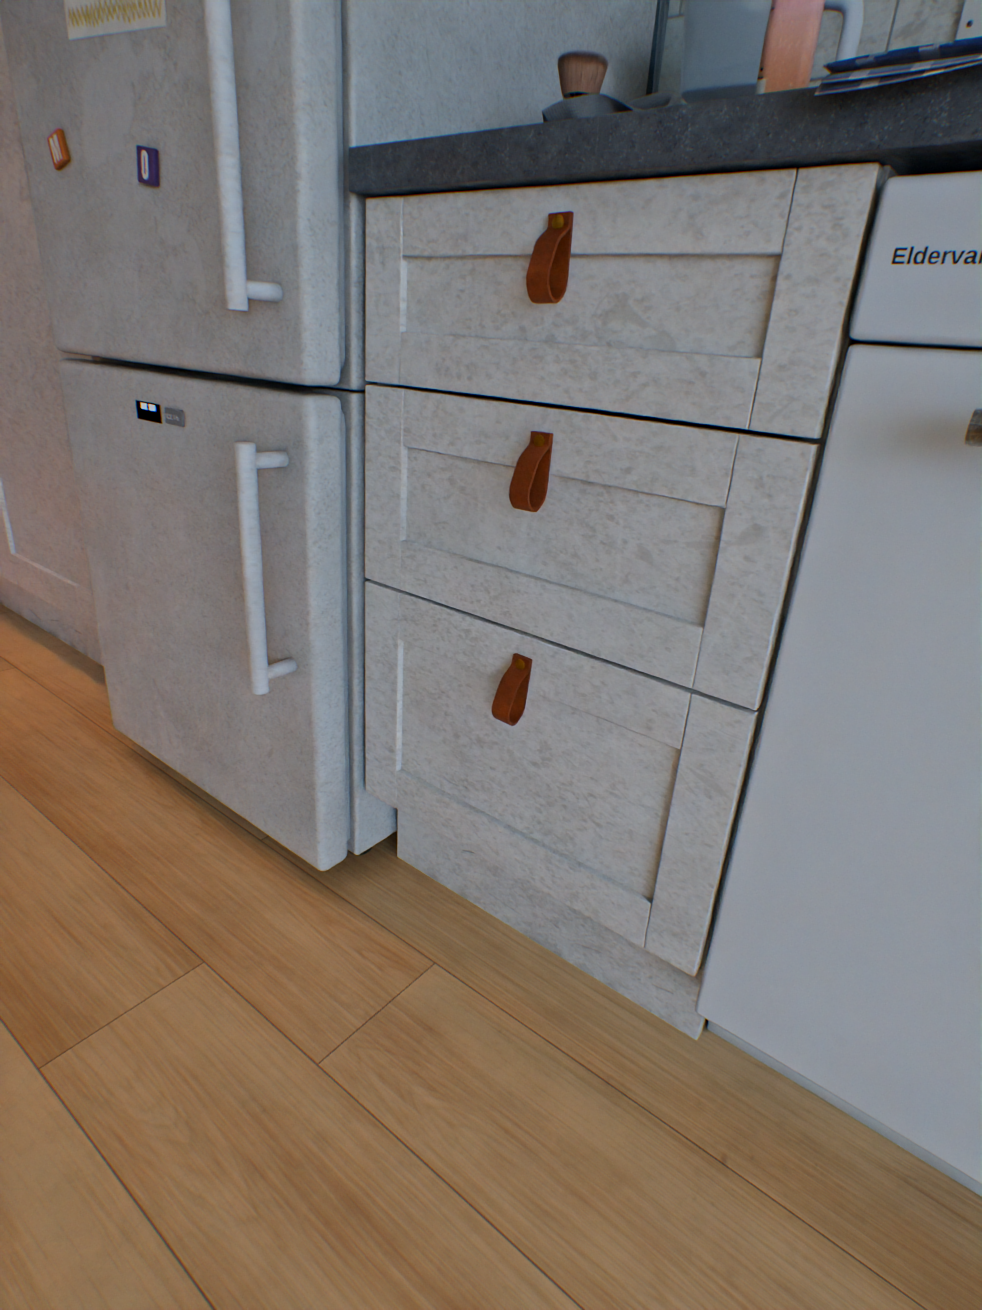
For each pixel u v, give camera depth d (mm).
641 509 661
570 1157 728
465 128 837
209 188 780
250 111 714
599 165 571
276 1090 768
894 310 492
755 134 501
